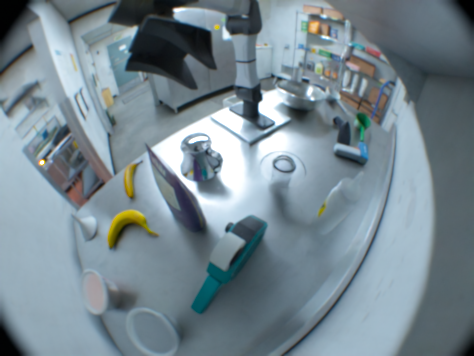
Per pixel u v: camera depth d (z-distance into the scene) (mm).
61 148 833
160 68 164
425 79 195
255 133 563
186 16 1172
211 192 446
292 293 291
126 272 299
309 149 543
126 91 3843
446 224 60
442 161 100
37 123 728
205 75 2168
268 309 272
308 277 310
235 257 218
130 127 2295
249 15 255
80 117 848
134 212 370
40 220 167
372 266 193
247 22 274
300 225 388
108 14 652
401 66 260
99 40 1811
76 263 262
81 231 318
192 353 192
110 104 3257
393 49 213
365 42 1285
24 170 129
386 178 359
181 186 244
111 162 1667
